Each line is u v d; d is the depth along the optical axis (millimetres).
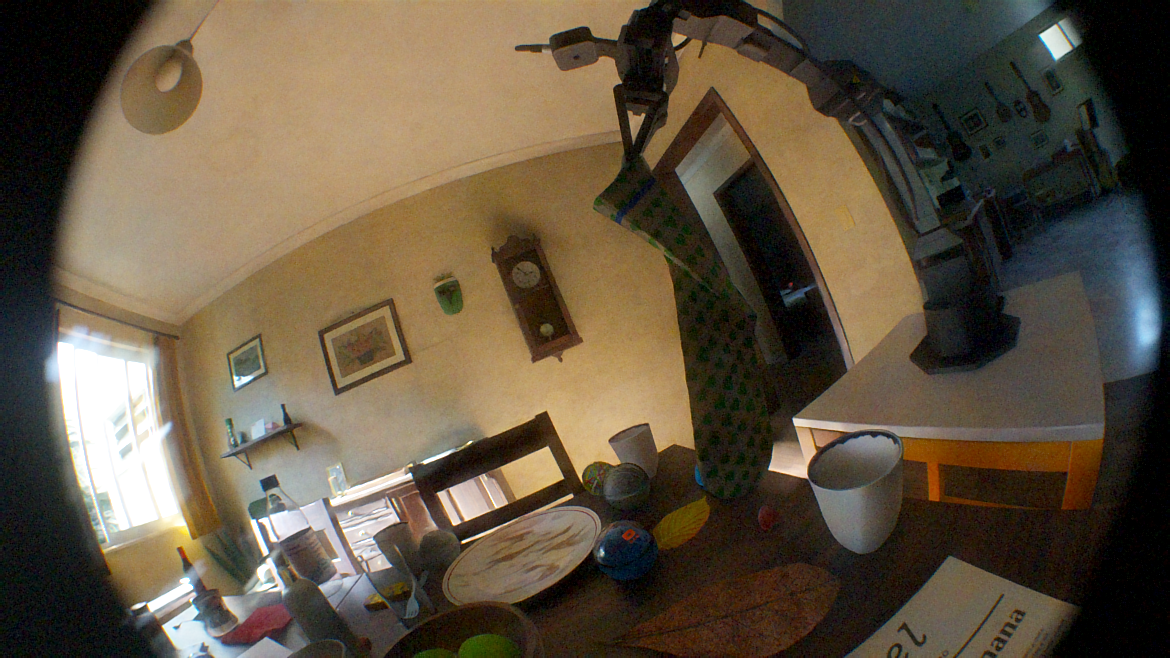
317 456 1553
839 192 1257
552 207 2282
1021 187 1800
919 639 72
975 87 1849
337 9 613
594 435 2073
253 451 1379
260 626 204
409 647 185
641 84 265
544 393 2043
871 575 151
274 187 1212
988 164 2270
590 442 2058
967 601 66
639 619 230
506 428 1942
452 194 2108
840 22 1401
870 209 1141
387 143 1524
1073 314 127
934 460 241
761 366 2407
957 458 208
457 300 1968
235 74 505
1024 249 1590
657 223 265
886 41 1585
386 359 1804
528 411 1997
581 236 2297
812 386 2447
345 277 1812
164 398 880
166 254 804
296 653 110
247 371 1463
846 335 1512
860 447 217
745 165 3045
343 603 333
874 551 171
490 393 1956
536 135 2158
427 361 1886
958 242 288
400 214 1985
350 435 1656
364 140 1394
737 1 236
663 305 2363
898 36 1484
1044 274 1025
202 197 823
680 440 2215
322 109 1025
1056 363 126
